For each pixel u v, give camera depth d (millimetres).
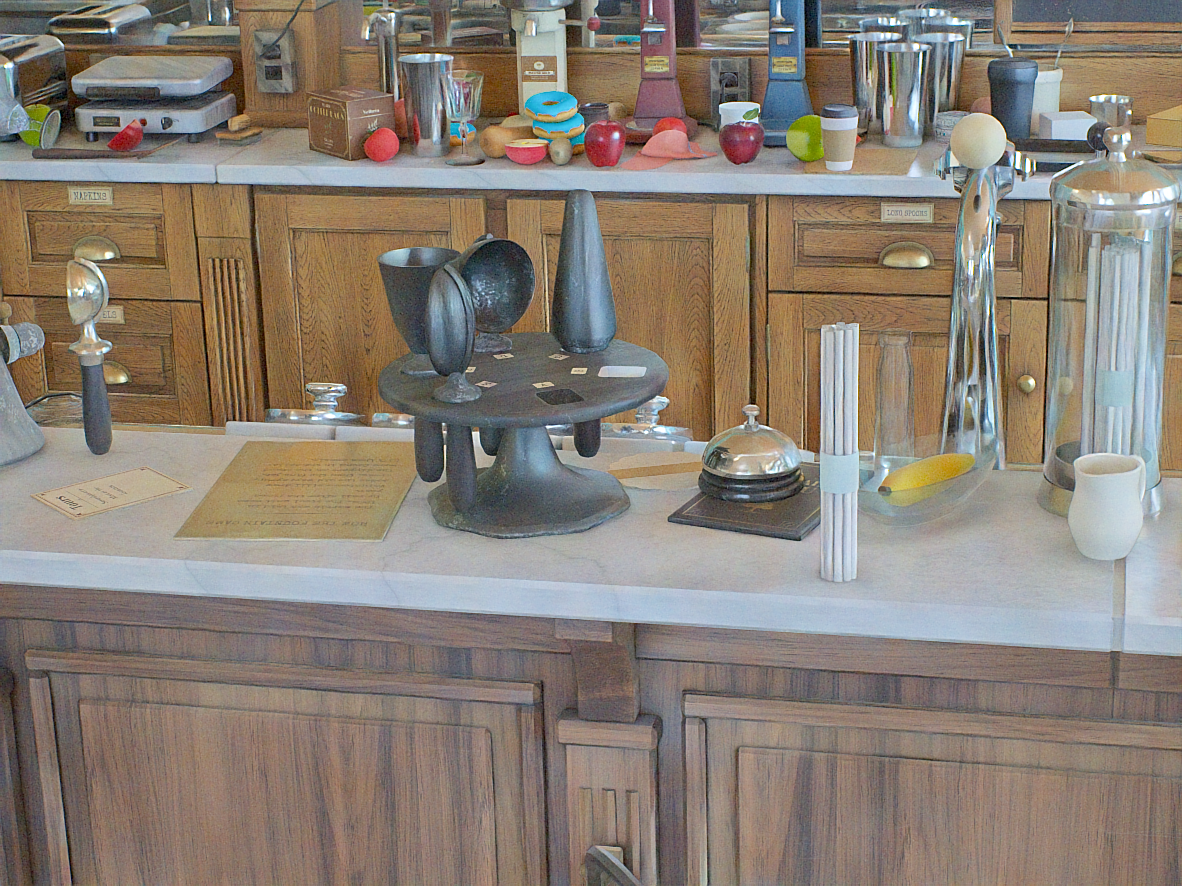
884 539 1830
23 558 1859
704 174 3992
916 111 4136
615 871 1162
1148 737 1799
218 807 2017
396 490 1970
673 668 1888
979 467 1994
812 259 4021
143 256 4301
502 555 1821
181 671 1978
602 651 1849
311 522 1900
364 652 1948
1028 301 3952
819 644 1834
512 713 1930
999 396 1993
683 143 4138
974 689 1834
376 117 4193
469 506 1858
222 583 1825
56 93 4581
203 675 1974
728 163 4067
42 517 1937
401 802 1973
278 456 2067
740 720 1879
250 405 4340
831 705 1856
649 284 4096
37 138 4392
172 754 2010
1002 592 1718
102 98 4329
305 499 1955
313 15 4443
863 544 1821
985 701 1835
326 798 1989
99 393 2068
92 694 2017
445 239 4156
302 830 2005
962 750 1849
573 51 4497
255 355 4310
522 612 1774
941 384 4035
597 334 1930
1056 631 1681
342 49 4601
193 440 2125
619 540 1845
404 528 1886
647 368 1894
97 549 1860
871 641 1823
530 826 1949
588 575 1775
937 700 1844
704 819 1914
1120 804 1826
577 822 1928
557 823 1958
